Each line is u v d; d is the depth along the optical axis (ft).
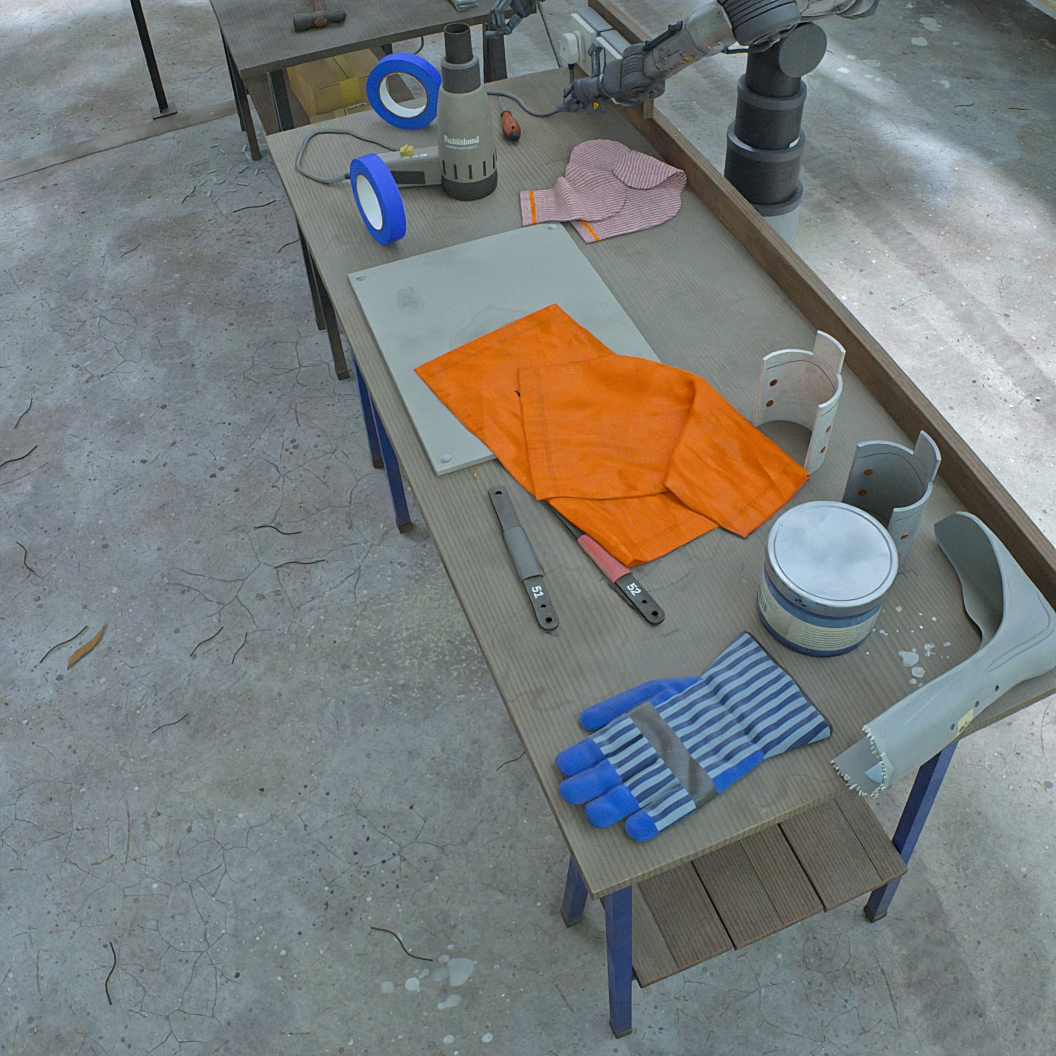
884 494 3.581
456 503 3.754
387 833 5.647
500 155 5.183
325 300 7.417
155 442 7.568
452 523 3.697
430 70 5.113
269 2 6.388
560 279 4.488
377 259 4.666
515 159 5.155
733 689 3.169
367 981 5.129
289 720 6.104
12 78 11.557
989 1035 4.808
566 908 5.073
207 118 10.524
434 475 3.840
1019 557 3.449
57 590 6.740
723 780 3.009
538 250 4.623
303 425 7.624
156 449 7.523
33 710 6.163
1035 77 10.833
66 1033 4.932
